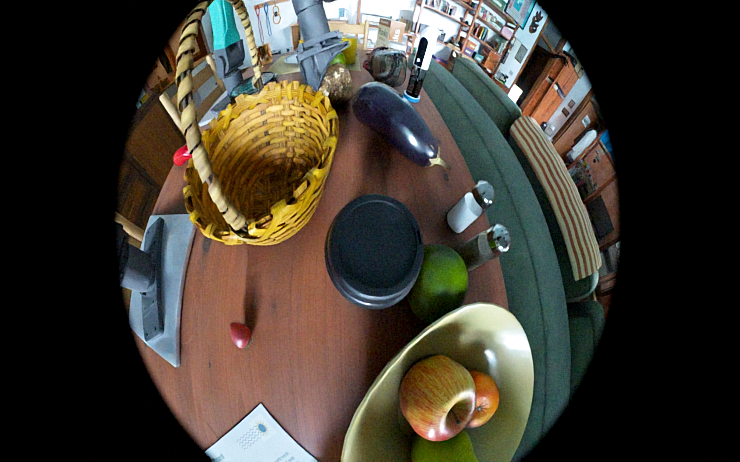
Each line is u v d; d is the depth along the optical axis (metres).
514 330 0.109
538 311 0.166
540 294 0.170
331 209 0.214
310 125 0.187
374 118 0.231
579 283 0.145
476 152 0.338
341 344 0.152
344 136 0.277
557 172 0.207
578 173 1.435
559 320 0.135
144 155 0.361
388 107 0.212
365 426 0.095
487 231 0.152
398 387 0.127
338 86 0.265
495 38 1.336
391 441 0.097
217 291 0.144
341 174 0.240
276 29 1.323
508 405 0.087
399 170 0.259
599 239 1.019
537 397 0.103
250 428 0.083
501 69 1.781
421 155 0.231
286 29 1.375
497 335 0.126
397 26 0.400
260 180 0.213
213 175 0.056
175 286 0.117
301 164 0.229
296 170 0.229
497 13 0.932
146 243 0.110
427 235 0.218
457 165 0.294
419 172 0.265
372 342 0.157
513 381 0.098
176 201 0.175
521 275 0.215
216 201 0.063
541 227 0.214
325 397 0.124
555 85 1.284
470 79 0.470
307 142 0.206
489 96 0.401
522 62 1.470
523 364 0.095
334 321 0.161
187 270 0.140
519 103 3.640
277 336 0.143
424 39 0.238
